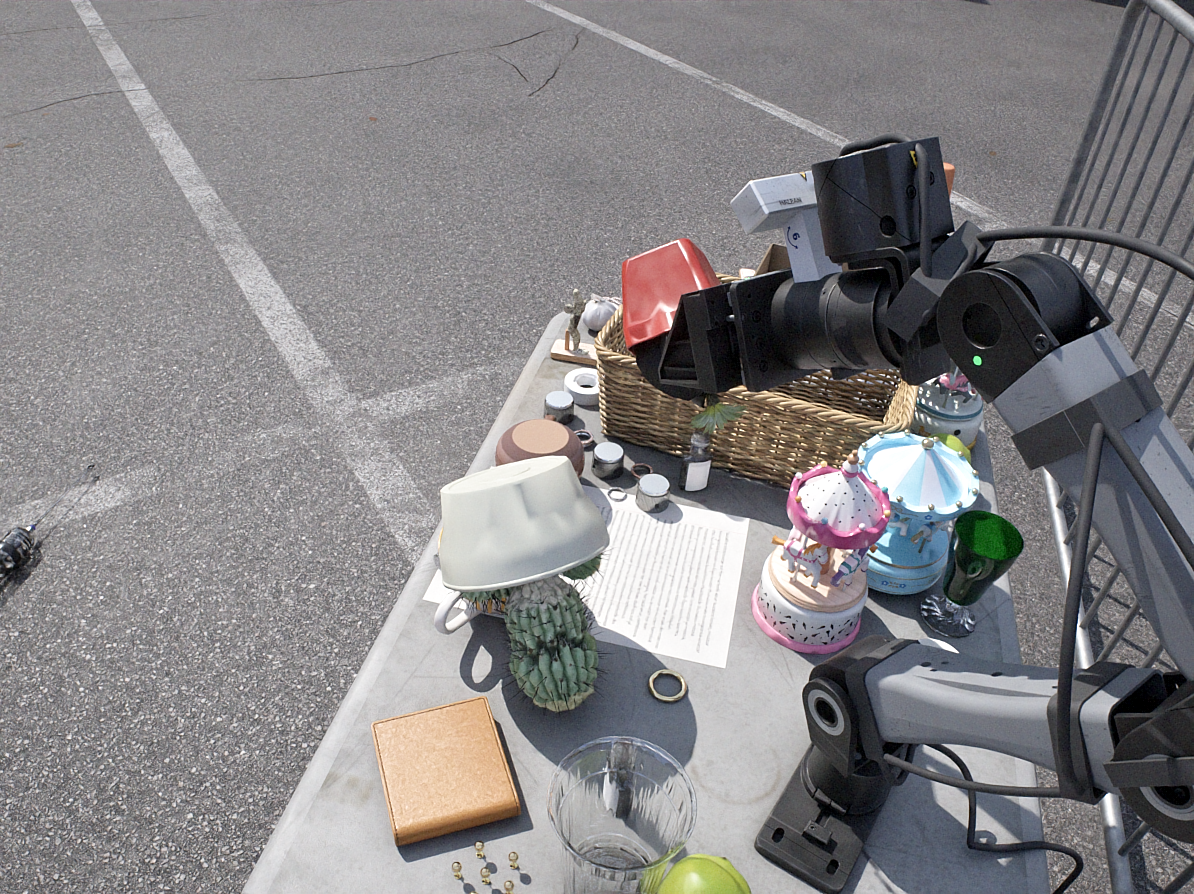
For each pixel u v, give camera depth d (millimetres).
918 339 500
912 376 521
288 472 2112
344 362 2478
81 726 1547
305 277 2835
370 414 2303
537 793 721
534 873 668
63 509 1968
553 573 710
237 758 1525
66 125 3817
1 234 2987
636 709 789
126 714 1575
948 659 608
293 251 2968
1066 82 5262
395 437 2236
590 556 730
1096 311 452
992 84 5069
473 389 2411
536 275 2919
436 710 753
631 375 1003
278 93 4218
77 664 1650
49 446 2133
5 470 2056
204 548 1906
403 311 2703
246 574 1857
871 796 696
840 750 658
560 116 4124
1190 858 1457
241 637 1729
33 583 1795
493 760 719
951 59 5440
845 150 548
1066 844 1476
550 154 3746
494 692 795
